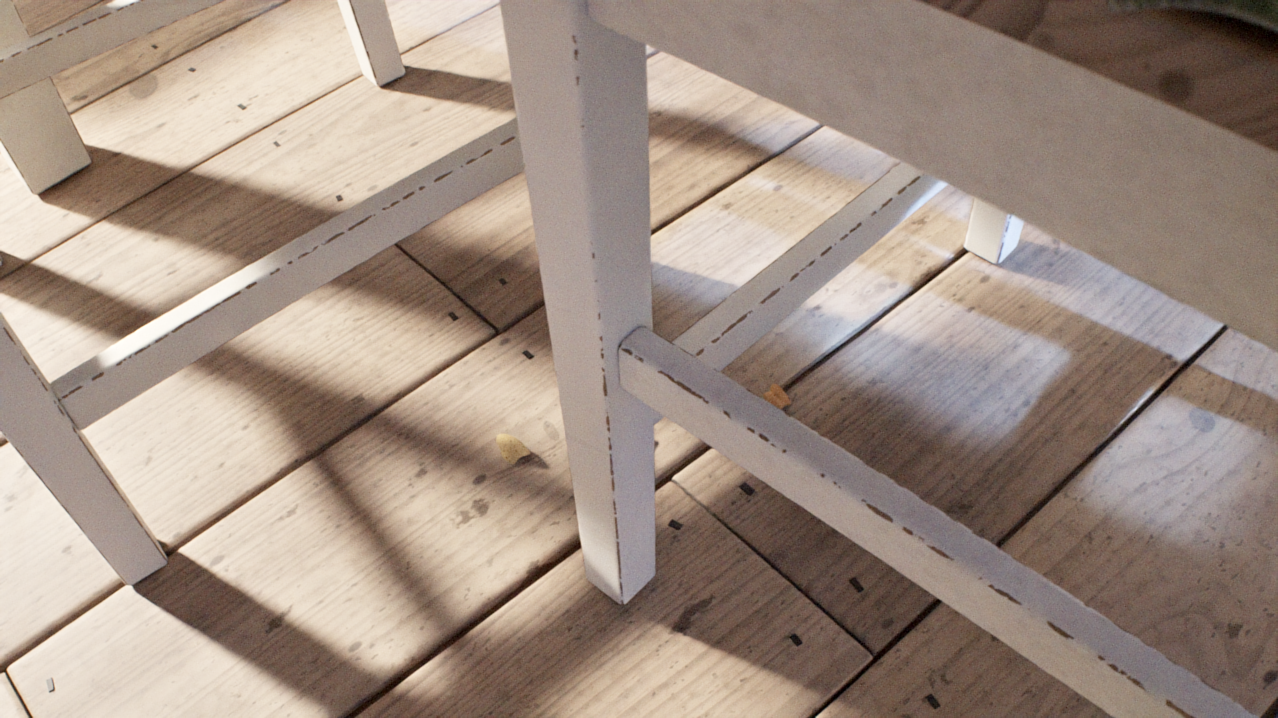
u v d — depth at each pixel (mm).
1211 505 645
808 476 420
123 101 997
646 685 617
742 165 856
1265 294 228
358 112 944
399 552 683
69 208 913
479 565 672
